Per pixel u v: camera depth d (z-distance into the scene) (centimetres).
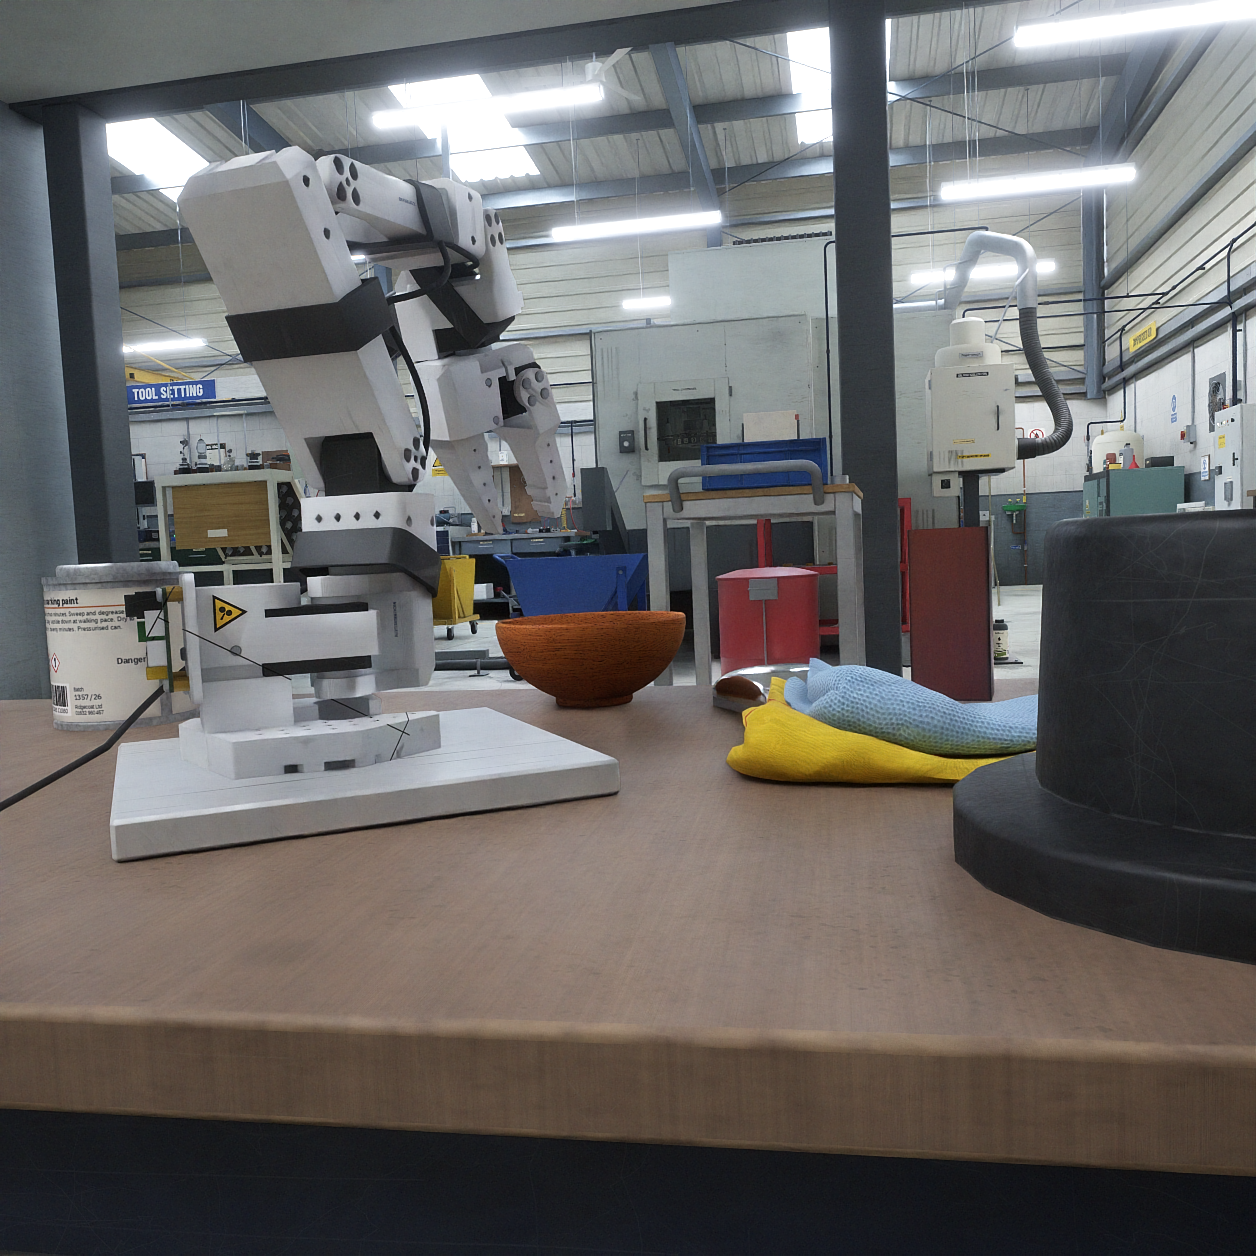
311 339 46.3
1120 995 23.6
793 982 25.1
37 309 485.8
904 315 664.3
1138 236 1225.1
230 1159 27.2
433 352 60.6
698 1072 22.8
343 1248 26.8
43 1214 28.3
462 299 58.7
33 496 480.3
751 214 1455.3
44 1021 25.5
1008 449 587.6
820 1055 22.3
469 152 1313.6
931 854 34.6
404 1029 23.9
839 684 46.6
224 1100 24.8
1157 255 1152.3
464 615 949.4
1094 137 1302.5
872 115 405.4
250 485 635.7
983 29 1119.8
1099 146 1278.3
